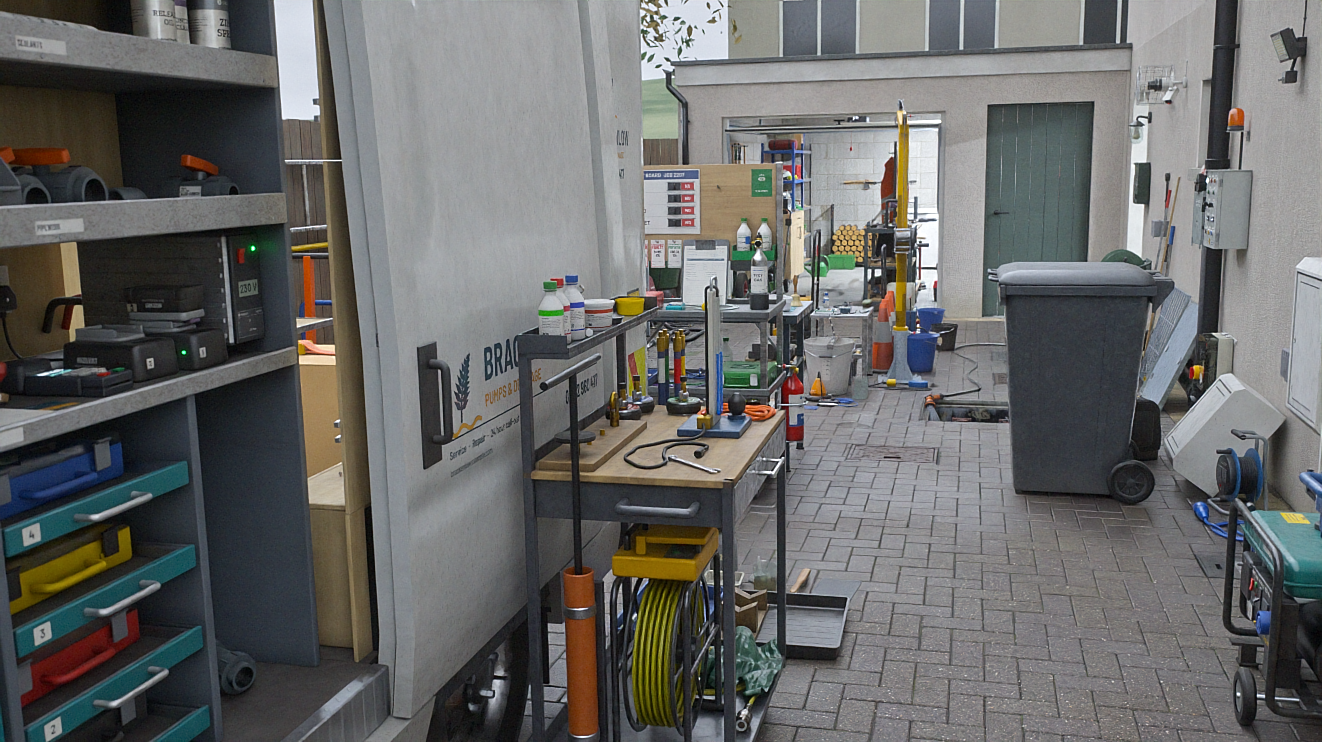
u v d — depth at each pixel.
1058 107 11.367
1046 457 5.469
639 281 4.473
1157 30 9.532
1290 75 5.236
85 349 1.950
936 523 5.136
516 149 2.817
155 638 1.984
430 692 2.410
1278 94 5.661
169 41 1.855
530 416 2.669
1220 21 6.529
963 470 6.005
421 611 2.325
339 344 2.255
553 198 3.057
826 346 7.891
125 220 1.767
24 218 1.578
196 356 2.042
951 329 9.746
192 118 2.200
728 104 12.030
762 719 3.051
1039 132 11.446
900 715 3.367
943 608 4.166
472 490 2.563
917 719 3.341
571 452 2.606
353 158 2.178
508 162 2.767
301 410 2.260
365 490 2.366
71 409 1.671
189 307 2.061
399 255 2.217
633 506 2.576
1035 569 4.544
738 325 11.538
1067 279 5.250
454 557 2.469
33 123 2.040
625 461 2.766
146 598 2.015
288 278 2.208
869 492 5.641
